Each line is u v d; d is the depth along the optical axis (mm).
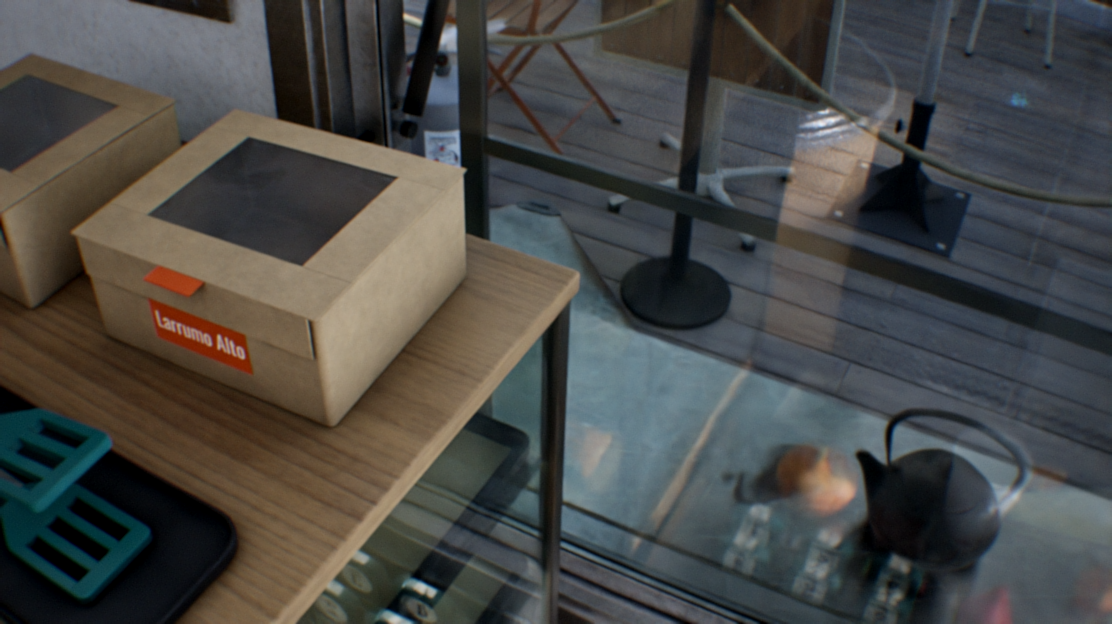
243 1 756
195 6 768
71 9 859
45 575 478
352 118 801
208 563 498
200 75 823
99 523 514
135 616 472
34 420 486
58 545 492
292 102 784
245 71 796
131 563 496
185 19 796
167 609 476
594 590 972
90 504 513
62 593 479
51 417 485
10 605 471
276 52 763
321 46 743
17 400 574
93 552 499
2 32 929
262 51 775
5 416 493
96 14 846
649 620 953
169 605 478
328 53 747
